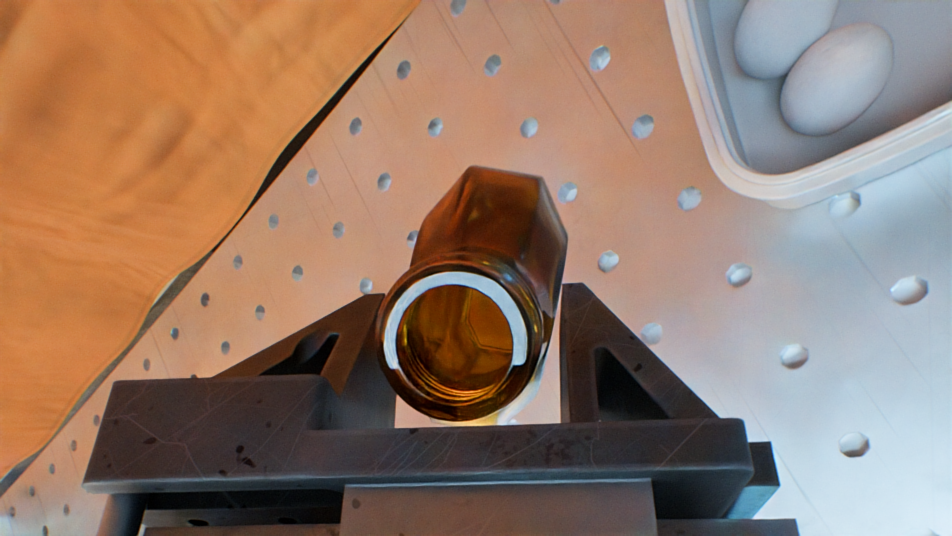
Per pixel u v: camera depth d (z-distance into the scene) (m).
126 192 0.469
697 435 0.079
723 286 0.338
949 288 0.290
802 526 0.322
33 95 0.394
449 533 0.080
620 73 0.364
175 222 0.513
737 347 0.335
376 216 0.460
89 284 0.553
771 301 0.326
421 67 0.436
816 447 0.318
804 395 0.320
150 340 0.610
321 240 0.490
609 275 0.370
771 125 0.324
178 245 0.539
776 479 0.102
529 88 0.394
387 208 0.455
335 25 0.428
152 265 0.559
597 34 0.370
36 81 0.390
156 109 0.433
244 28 0.407
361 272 0.470
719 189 0.338
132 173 0.457
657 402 0.111
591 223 0.375
